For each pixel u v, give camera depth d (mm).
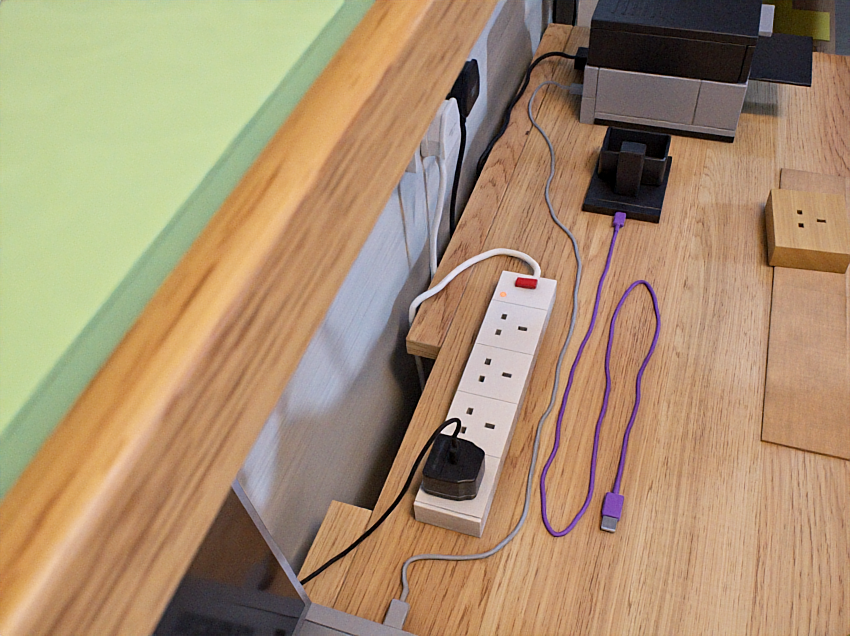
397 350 961
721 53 969
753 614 644
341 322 764
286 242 109
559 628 648
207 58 125
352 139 124
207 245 105
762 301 866
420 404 805
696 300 873
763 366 808
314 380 728
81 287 92
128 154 109
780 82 1001
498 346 810
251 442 111
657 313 859
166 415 89
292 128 122
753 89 1131
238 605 551
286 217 109
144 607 93
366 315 828
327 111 124
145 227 99
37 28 135
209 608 518
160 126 113
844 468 726
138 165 107
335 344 760
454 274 916
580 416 783
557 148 1068
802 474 725
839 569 664
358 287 789
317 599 677
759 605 649
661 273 904
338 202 123
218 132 111
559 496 727
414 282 972
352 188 128
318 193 116
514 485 737
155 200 102
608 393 795
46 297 92
